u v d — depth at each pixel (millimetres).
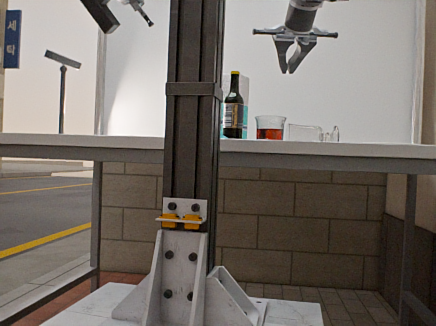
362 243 2219
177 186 501
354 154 748
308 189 2252
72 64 1416
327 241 2243
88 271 1649
